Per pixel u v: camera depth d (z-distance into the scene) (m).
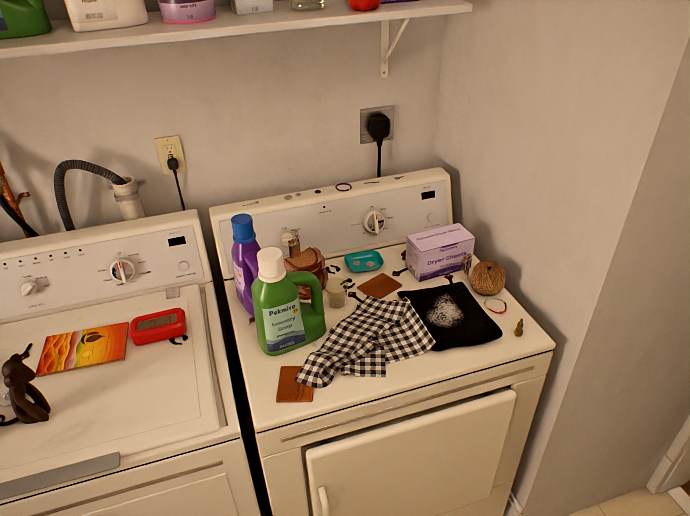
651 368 1.376
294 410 1.086
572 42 1.038
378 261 1.502
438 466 1.326
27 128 1.325
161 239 1.384
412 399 1.172
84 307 1.361
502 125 1.331
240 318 1.326
